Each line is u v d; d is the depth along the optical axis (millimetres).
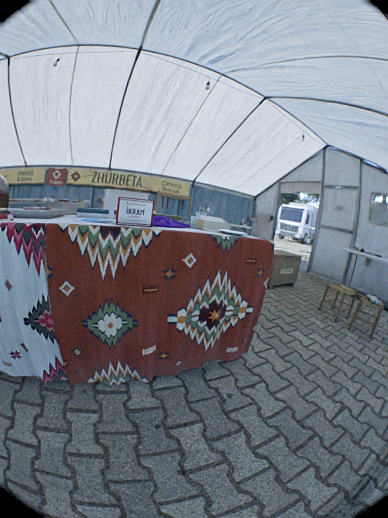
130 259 634
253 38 749
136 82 1837
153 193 4106
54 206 2601
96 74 1506
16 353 471
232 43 923
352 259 2892
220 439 516
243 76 1729
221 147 3383
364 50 287
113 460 336
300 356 1095
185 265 720
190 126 2789
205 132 3003
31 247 470
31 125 1843
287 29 486
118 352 675
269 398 746
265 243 894
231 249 803
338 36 312
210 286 805
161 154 3398
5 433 183
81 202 2885
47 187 3069
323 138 2939
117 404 614
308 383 828
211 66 1657
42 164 2823
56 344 567
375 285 2427
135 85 1884
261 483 283
